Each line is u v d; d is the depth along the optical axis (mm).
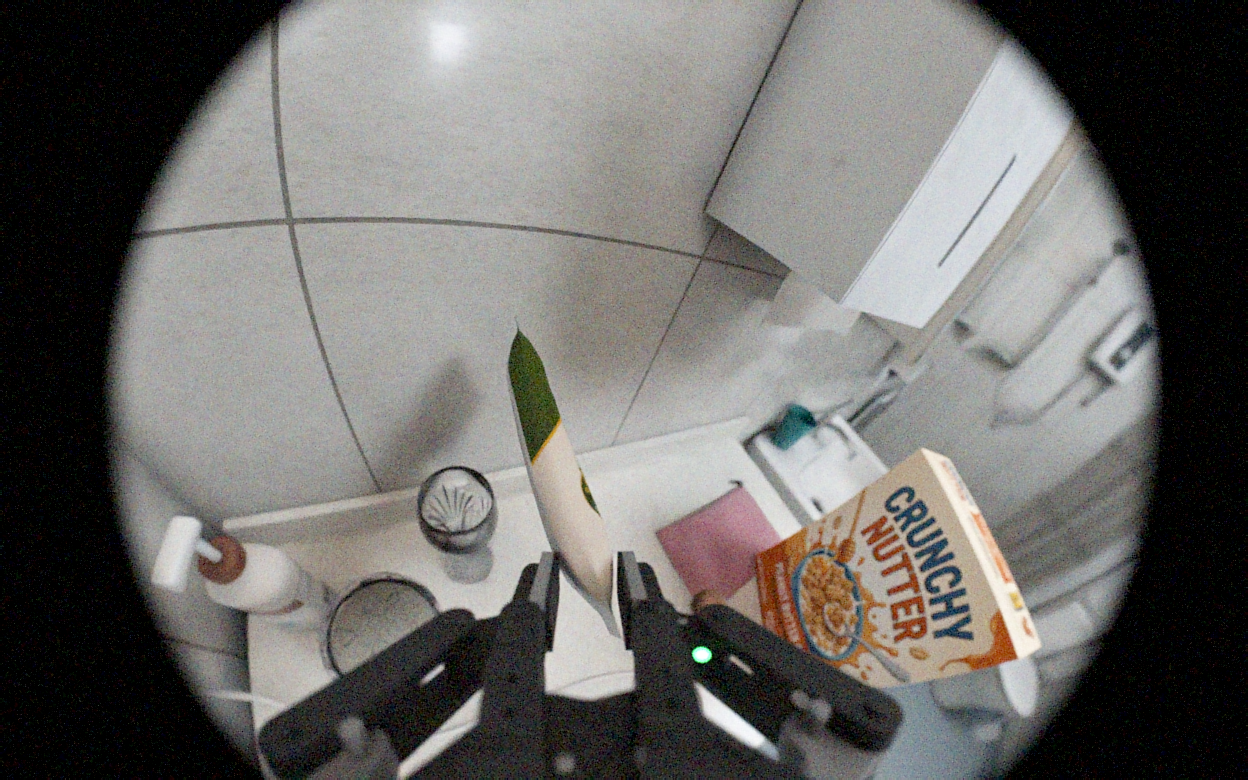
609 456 464
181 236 85
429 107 118
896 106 115
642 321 311
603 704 56
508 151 153
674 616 86
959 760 840
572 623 338
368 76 94
